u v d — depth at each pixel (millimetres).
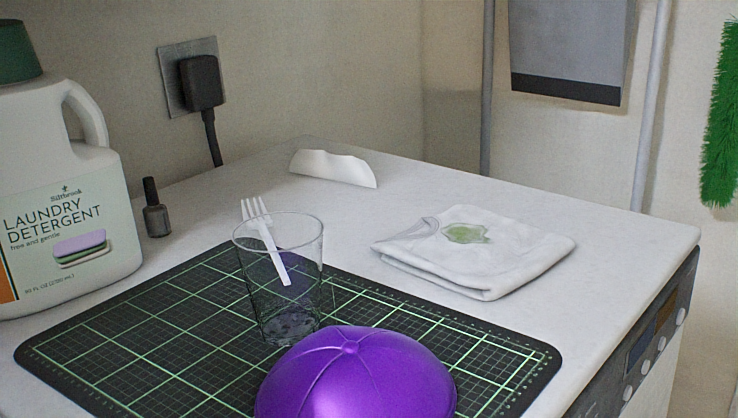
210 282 757
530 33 1369
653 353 798
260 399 558
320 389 519
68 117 990
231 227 889
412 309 698
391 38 1535
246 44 1214
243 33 1203
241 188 1007
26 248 683
